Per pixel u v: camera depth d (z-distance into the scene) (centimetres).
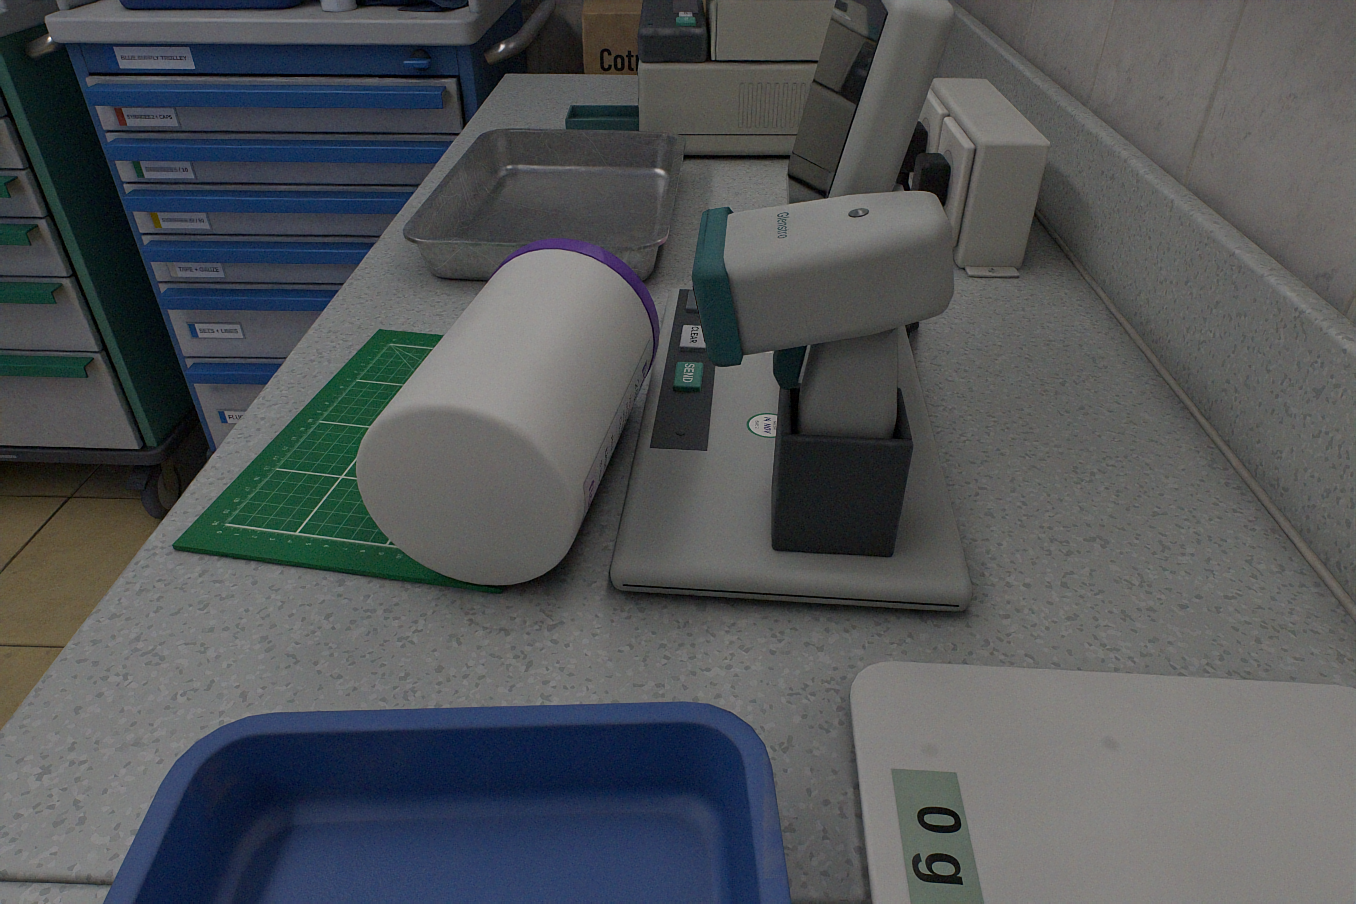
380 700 38.9
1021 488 51.1
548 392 40.6
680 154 87.1
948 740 35.2
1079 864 31.1
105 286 161.0
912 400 54.5
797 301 35.1
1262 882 30.6
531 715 33.4
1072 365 62.4
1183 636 42.0
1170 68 66.3
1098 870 30.9
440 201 78.2
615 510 49.5
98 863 32.9
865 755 34.6
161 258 147.5
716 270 34.5
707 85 93.6
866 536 42.4
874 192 40.1
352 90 132.1
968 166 71.3
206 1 133.5
